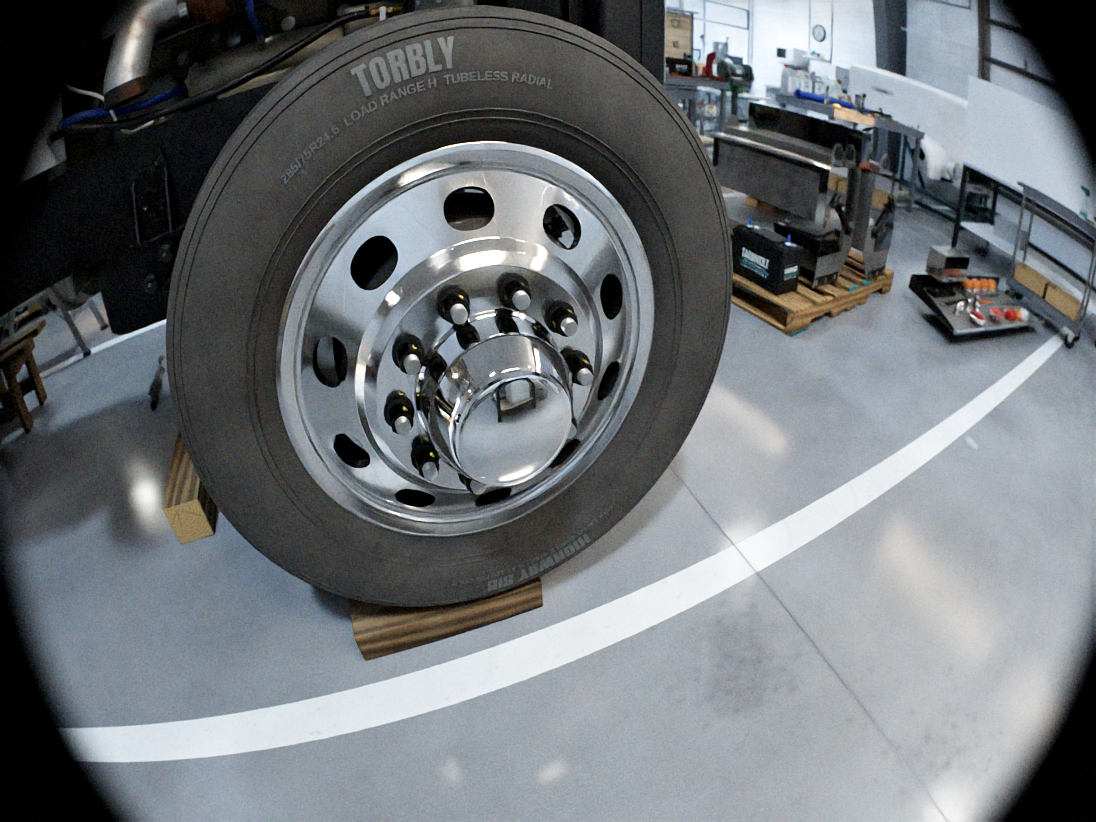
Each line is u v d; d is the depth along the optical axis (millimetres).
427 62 574
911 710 900
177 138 941
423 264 704
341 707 991
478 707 1021
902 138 6504
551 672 1093
